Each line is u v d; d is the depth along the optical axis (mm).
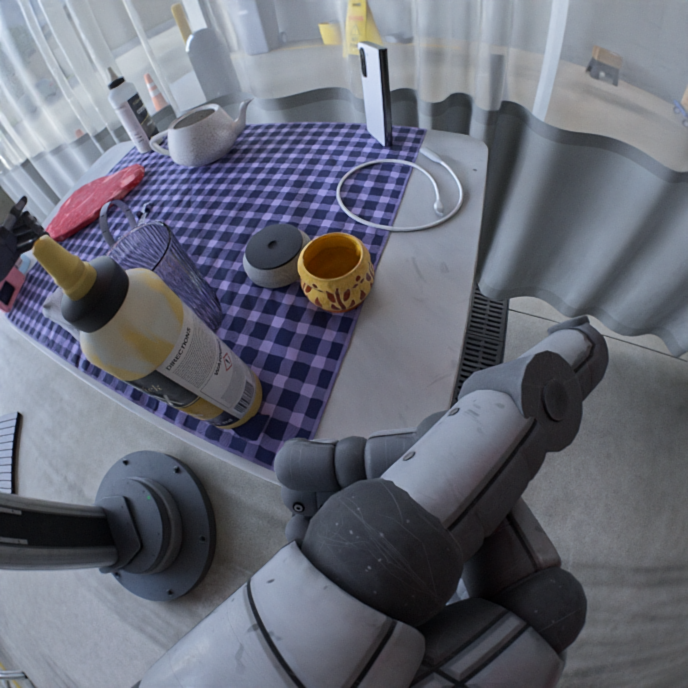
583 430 880
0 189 1628
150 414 298
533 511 800
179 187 479
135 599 774
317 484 75
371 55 332
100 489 931
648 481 750
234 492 942
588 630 571
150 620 737
